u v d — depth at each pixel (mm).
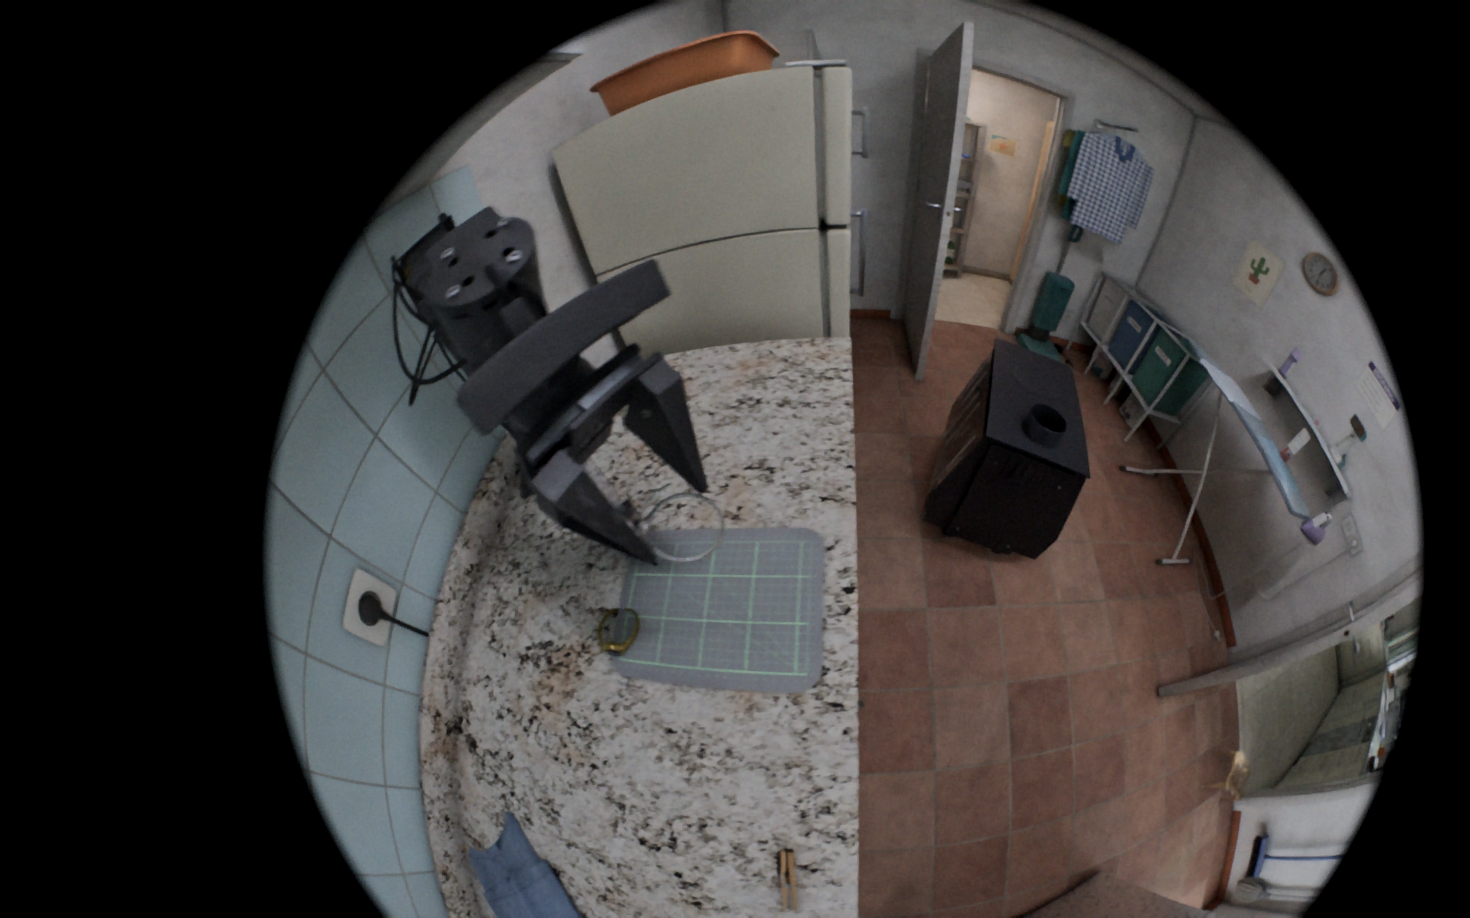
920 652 1207
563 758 262
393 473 169
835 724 296
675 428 199
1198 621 1199
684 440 211
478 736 252
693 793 263
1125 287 1462
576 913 166
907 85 570
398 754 123
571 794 245
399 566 192
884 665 1189
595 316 107
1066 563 1351
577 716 285
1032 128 1053
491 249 51
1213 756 876
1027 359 982
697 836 243
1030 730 1068
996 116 1049
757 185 378
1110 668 1144
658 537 374
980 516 1114
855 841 248
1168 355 1167
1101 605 1264
